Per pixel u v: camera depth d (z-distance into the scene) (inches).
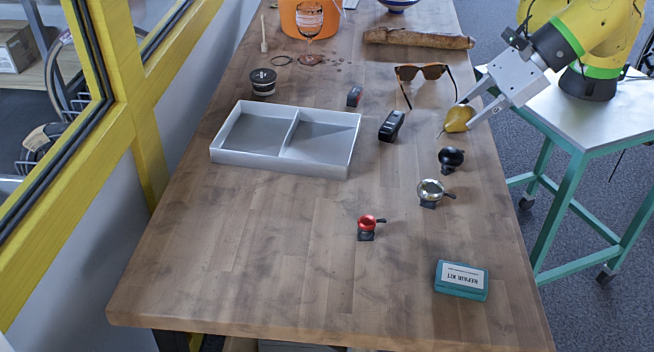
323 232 36.01
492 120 104.80
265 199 38.67
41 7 109.73
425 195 36.52
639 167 92.96
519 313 30.84
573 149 49.25
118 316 30.95
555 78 58.32
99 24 35.13
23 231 28.25
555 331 65.92
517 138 99.84
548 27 40.55
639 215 63.22
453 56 57.81
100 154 35.42
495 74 43.81
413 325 30.12
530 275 33.15
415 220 37.04
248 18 81.87
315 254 34.40
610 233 68.71
